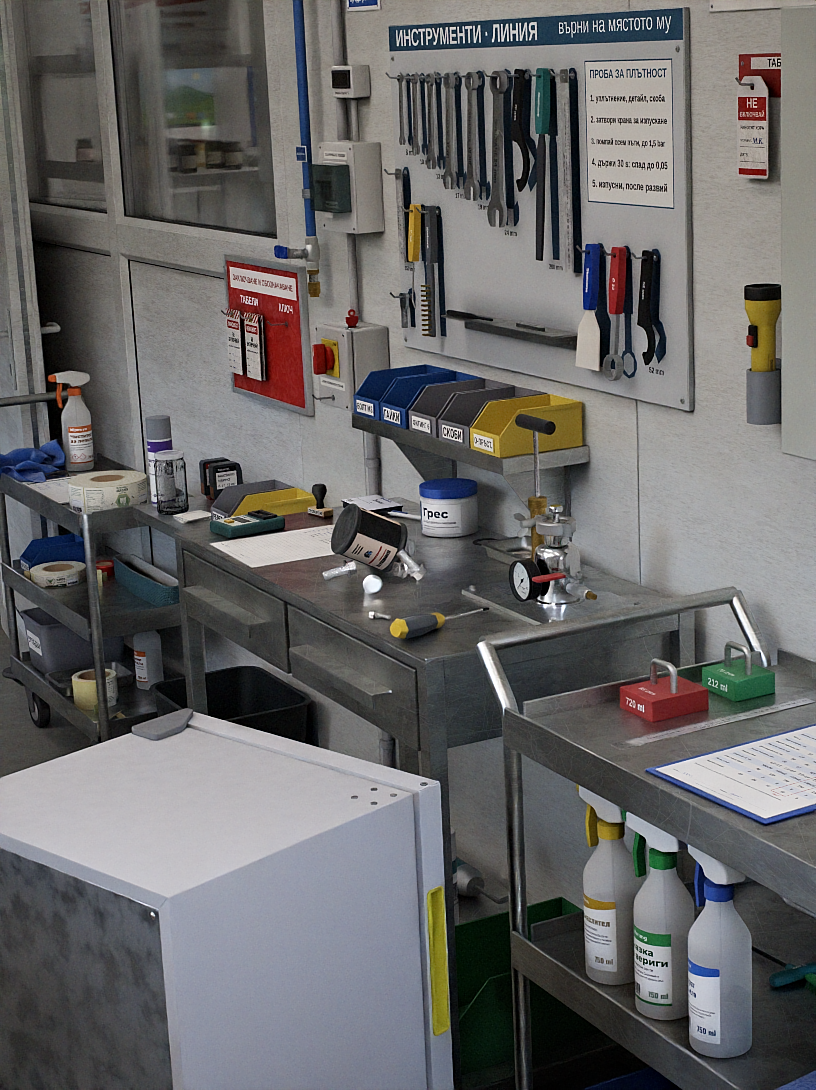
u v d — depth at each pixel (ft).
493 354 11.849
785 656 9.688
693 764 8.438
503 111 11.334
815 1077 8.008
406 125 12.364
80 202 23.950
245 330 14.905
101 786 8.588
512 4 11.155
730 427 9.970
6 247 17.835
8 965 8.289
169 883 7.549
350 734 14.597
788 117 8.535
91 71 18.194
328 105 13.360
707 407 10.115
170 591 16.355
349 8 12.855
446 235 12.131
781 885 7.383
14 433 19.225
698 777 8.289
